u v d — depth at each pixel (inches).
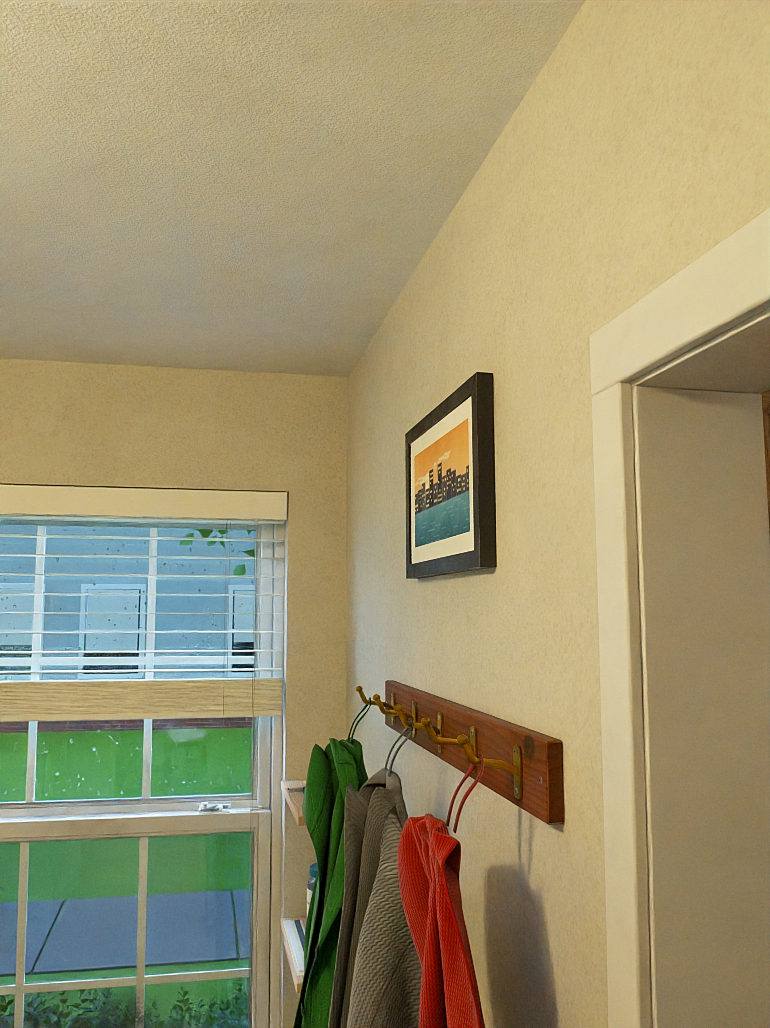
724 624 27.60
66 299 63.82
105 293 62.66
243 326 70.12
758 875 26.80
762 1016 26.26
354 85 37.76
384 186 46.90
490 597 41.52
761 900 26.72
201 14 33.12
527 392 37.41
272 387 83.66
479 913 41.81
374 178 46.02
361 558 75.44
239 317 67.95
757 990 26.33
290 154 43.55
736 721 27.28
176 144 42.55
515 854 37.33
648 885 26.25
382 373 68.46
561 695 33.06
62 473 78.61
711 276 22.92
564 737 32.68
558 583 33.64
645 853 26.28
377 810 44.33
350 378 83.67
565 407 33.40
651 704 26.74
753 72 22.06
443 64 36.28
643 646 27.02
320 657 81.44
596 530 29.35
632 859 26.27
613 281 29.65
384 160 44.16
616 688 27.62
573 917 31.40
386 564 65.15
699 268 23.50
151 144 42.53
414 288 58.51
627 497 27.61
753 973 26.37
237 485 81.80
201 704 78.65
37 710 75.67
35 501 77.37
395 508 62.59
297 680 80.73
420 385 56.19
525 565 37.13
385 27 33.93
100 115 39.95
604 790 28.23
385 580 65.36
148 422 80.78
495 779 38.04
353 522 79.92
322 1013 52.92
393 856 43.65
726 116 23.22
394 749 60.92
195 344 74.83
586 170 31.98
